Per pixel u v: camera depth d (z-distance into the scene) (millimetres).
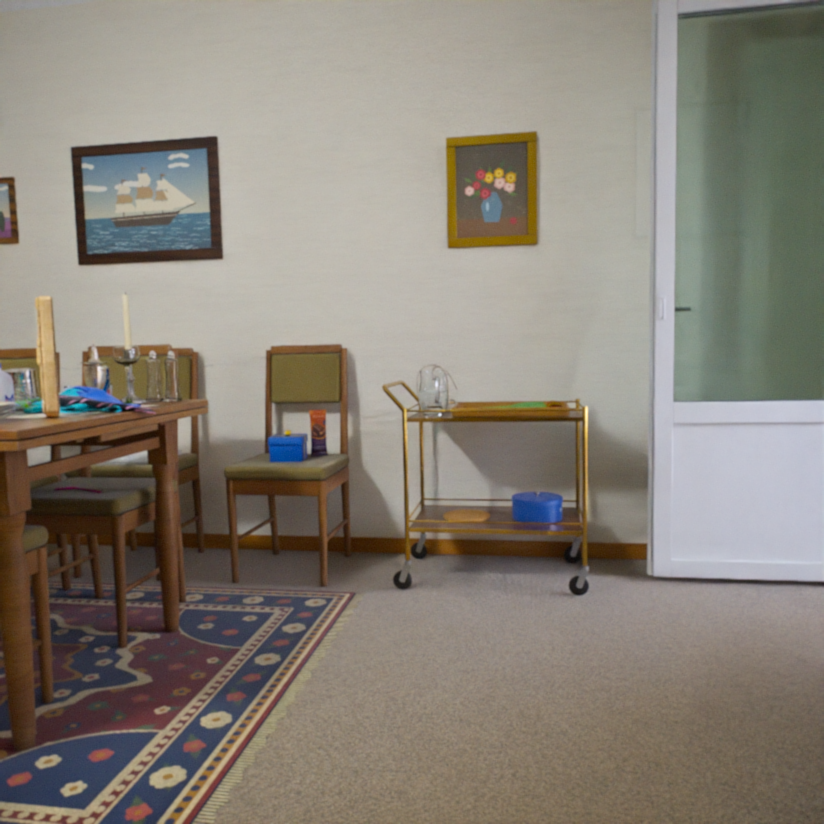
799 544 2662
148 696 1907
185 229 3253
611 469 3047
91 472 2896
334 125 3108
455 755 1610
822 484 2629
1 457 1574
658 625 2331
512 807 1423
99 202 3310
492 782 1507
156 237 3280
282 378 3161
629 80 2893
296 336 3224
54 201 3359
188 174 3226
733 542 2700
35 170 3360
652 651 2134
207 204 3224
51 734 1725
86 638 2310
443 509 3019
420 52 3019
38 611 1850
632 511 3049
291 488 2775
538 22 2930
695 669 2010
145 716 1801
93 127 3293
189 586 2807
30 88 3326
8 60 3332
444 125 3030
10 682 1632
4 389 1820
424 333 3126
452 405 3135
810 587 2660
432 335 3121
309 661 2112
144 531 3440
